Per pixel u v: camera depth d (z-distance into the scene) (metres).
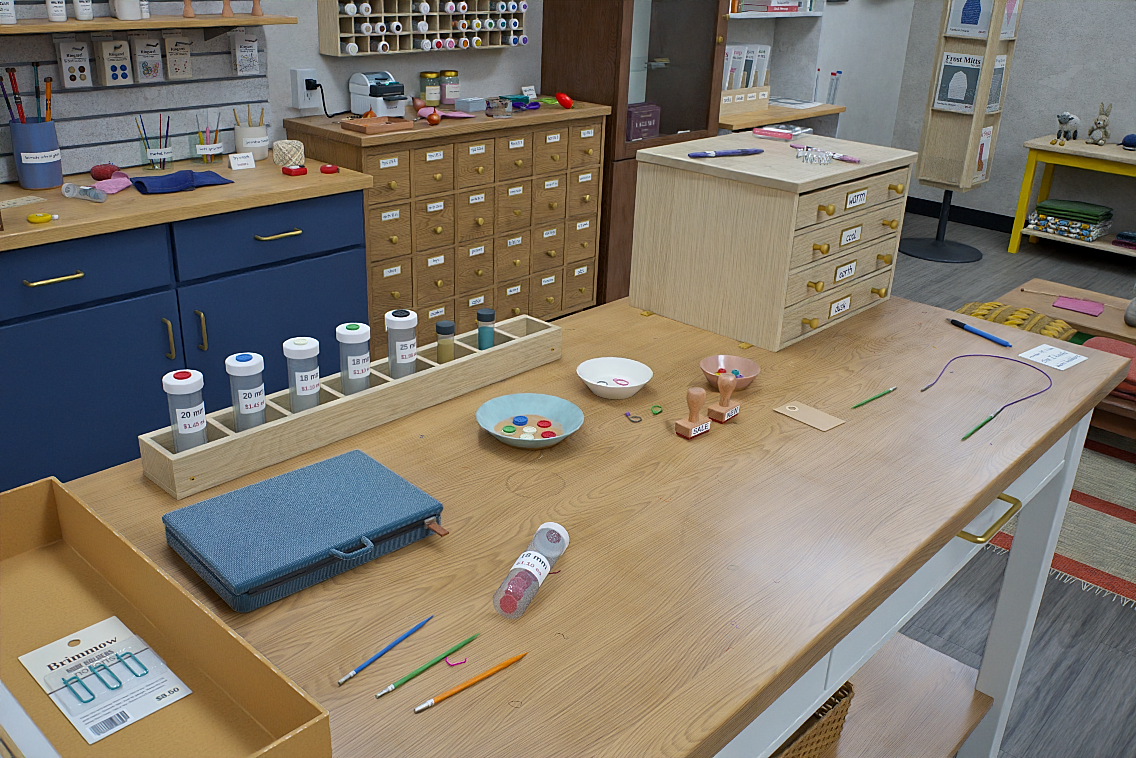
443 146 3.151
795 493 1.164
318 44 3.161
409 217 3.135
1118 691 2.215
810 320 1.605
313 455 1.204
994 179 6.015
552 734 0.791
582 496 1.139
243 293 2.660
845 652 1.107
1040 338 1.685
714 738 0.807
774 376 1.486
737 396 1.414
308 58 3.150
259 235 2.644
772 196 1.503
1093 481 3.122
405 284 3.205
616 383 1.426
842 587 0.992
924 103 6.180
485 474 1.177
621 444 1.262
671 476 1.190
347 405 1.236
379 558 1.008
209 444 1.113
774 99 4.950
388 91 3.171
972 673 1.917
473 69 3.661
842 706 1.682
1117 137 5.495
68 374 2.371
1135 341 3.126
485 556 1.019
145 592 0.882
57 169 2.554
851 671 1.143
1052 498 1.678
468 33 3.509
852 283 1.711
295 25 3.082
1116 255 5.655
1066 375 1.535
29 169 2.510
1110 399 2.637
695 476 1.193
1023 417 1.385
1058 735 2.081
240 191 2.604
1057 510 1.678
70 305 2.326
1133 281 5.203
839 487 1.181
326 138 3.009
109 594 0.928
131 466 1.161
